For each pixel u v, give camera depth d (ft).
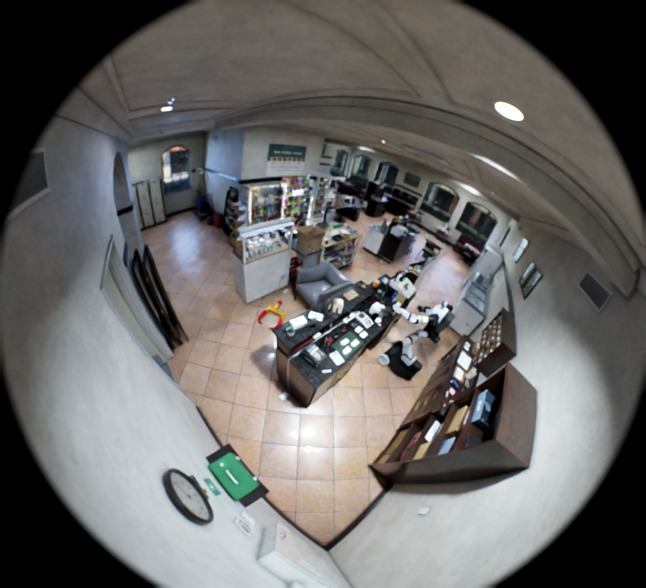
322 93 3.249
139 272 5.600
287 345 6.155
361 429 7.592
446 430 4.260
